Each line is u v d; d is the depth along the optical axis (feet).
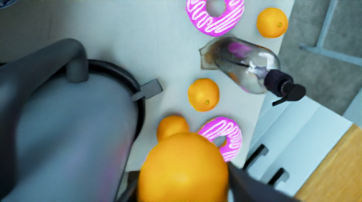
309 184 2.097
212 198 0.337
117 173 0.614
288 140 2.572
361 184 2.369
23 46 0.875
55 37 0.904
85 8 0.918
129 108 0.871
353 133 2.143
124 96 0.885
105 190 0.527
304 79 5.246
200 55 1.151
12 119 0.371
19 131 0.528
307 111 2.669
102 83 0.839
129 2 0.973
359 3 5.329
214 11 1.124
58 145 0.507
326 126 2.369
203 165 0.350
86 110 0.656
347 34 5.426
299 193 2.104
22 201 0.390
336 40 5.338
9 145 0.372
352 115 5.857
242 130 1.366
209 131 1.152
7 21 0.842
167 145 0.380
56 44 0.590
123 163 0.681
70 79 0.771
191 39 1.114
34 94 0.720
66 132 0.550
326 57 5.346
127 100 0.889
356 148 2.208
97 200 0.488
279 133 2.731
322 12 4.979
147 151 1.166
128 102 0.888
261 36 1.260
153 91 0.966
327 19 4.379
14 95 0.378
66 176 0.458
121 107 0.809
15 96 0.379
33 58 0.464
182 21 1.077
